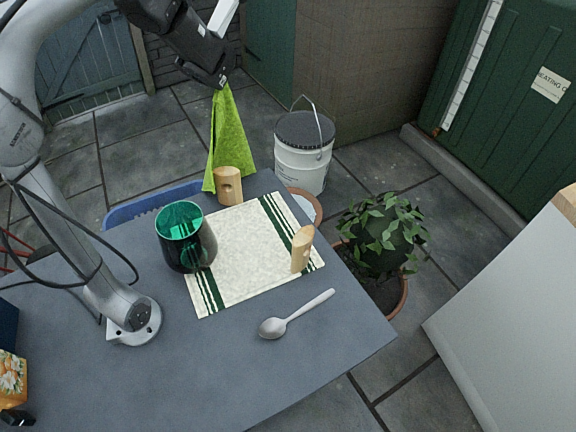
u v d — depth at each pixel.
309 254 0.628
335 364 0.534
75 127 2.245
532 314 0.749
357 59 1.588
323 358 0.540
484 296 0.927
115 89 2.332
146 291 0.609
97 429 0.433
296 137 1.525
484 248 1.613
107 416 0.450
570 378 0.650
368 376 1.197
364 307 0.605
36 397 0.450
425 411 1.100
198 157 2.006
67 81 2.045
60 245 0.328
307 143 1.498
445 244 1.625
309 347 0.553
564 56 1.066
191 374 0.512
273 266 0.654
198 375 0.512
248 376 0.516
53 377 0.478
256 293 0.614
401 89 1.966
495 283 0.870
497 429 0.951
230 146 0.736
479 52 1.412
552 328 0.688
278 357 0.540
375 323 0.584
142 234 0.698
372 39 1.528
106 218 1.331
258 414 0.476
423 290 1.450
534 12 1.092
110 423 0.443
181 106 2.408
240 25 2.499
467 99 1.634
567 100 1.123
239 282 0.628
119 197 1.769
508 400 0.882
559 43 1.062
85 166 1.943
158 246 0.679
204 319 0.579
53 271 0.622
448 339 1.163
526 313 0.770
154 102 2.451
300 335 0.567
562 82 1.118
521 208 1.576
